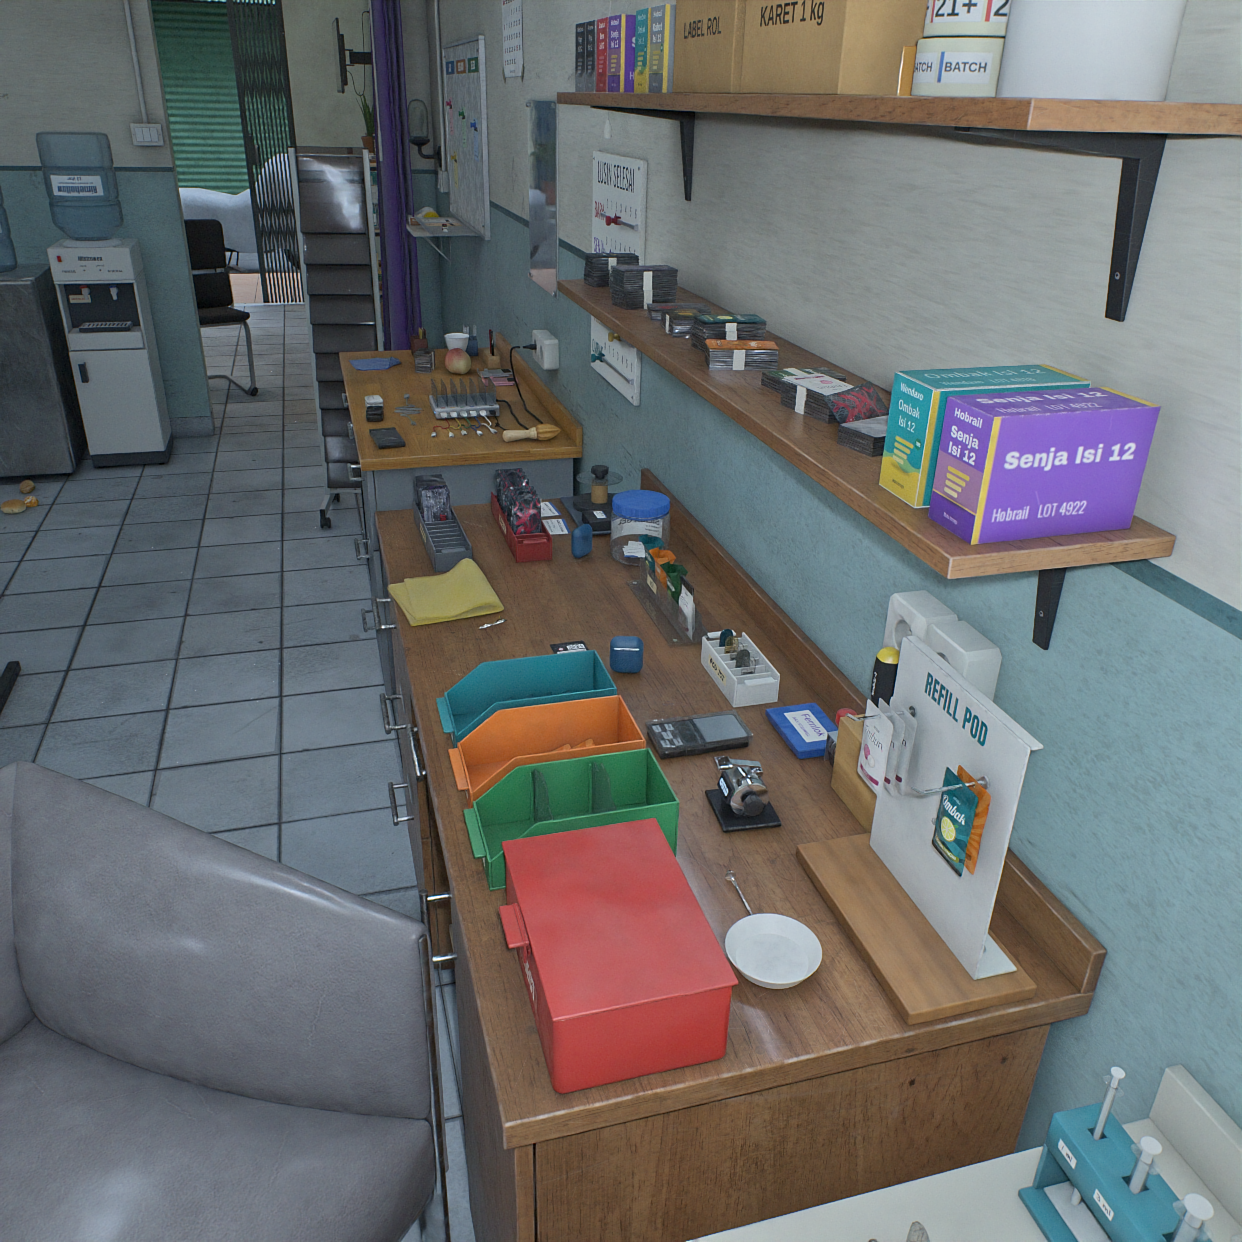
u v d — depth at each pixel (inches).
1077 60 26.77
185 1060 47.98
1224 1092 32.64
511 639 61.46
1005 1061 39.74
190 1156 45.54
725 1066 34.67
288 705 115.76
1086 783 37.37
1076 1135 30.41
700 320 53.44
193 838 50.25
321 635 130.79
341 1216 45.65
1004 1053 39.49
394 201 187.90
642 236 79.00
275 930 46.56
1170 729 33.26
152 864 49.42
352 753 107.69
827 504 54.62
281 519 165.62
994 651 41.45
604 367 92.23
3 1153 44.92
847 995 37.56
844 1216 31.76
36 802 53.21
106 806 52.29
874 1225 31.53
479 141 141.60
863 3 34.32
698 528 72.73
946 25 31.80
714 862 43.93
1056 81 27.18
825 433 41.16
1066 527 31.83
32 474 176.53
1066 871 38.94
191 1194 43.98
